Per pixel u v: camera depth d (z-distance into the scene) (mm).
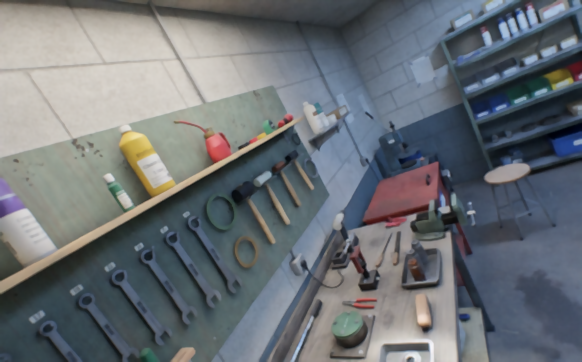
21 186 723
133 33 1178
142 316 838
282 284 1418
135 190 947
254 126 1569
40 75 866
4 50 815
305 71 2439
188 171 1136
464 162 3763
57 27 948
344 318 1192
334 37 3423
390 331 1113
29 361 642
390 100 3830
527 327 1793
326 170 2180
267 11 2030
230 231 1211
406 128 3888
